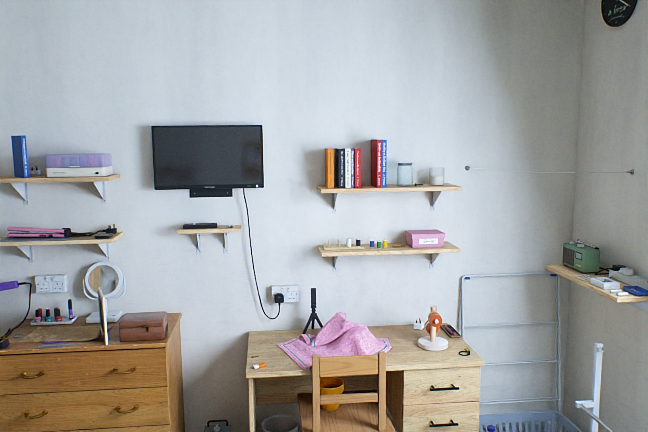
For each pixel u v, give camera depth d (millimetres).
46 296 2968
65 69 2826
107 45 2830
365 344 2746
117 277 2935
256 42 2899
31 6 2771
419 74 3004
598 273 2780
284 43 2914
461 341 2903
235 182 2911
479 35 3008
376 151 2864
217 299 3061
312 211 3047
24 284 2949
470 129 3072
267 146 2976
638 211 2639
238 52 2897
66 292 2976
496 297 3220
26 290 2954
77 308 2993
